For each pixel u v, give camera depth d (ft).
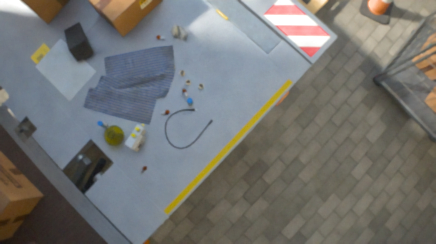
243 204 8.028
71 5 5.651
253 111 5.422
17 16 5.641
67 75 5.500
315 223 7.964
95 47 5.558
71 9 5.642
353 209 7.993
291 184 8.074
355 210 7.990
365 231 7.929
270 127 8.229
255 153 8.161
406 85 7.790
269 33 5.570
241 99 5.444
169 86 5.464
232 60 5.517
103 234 5.212
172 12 5.617
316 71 8.380
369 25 8.520
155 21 5.601
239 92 5.457
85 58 5.538
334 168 8.109
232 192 8.061
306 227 7.955
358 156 8.138
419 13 8.564
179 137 5.382
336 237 7.920
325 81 8.351
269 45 5.547
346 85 8.338
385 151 8.147
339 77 8.362
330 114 8.258
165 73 5.427
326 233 7.934
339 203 8.013
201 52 5.535
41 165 5.338
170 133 5.389
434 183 8.044
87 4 5.649
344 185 8.061
